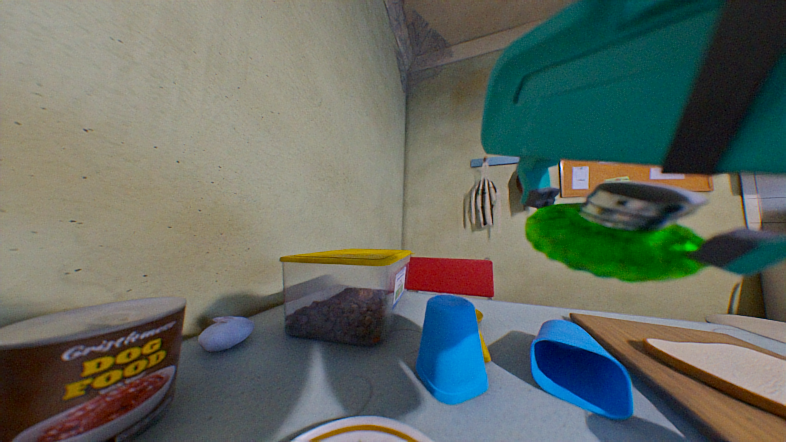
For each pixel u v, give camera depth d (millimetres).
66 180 190
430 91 1351
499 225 1062
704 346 206
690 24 54
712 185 864
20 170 170
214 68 305
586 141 85
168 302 164
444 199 1246
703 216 873
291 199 445
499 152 136
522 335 265
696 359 183
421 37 1178
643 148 69
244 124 347
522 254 1079
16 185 169
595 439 128
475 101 1246
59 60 187
